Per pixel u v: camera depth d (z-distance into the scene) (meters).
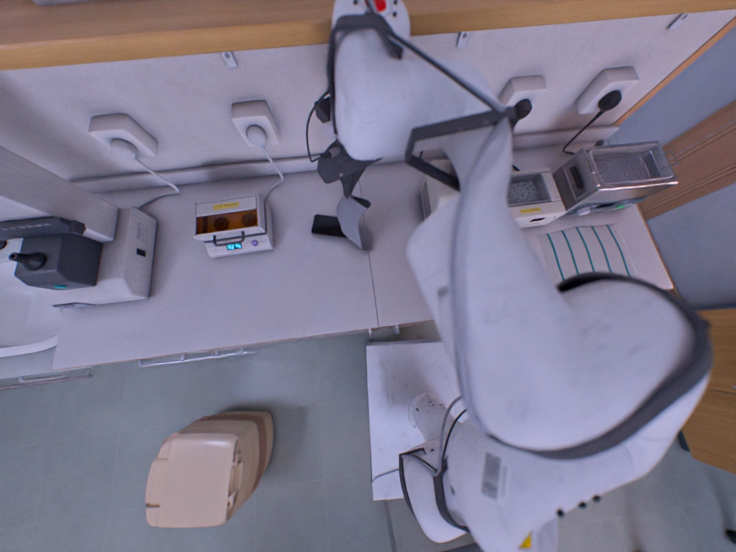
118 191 0.734
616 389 0.120
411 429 0.694
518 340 0.129
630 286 0.152
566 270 0.679
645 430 0.170
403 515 1.273
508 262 0.139
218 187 0.740
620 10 0.282
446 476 0.320
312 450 1.346
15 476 1.305
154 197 0.722
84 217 0.539
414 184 0.748
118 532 1.246
